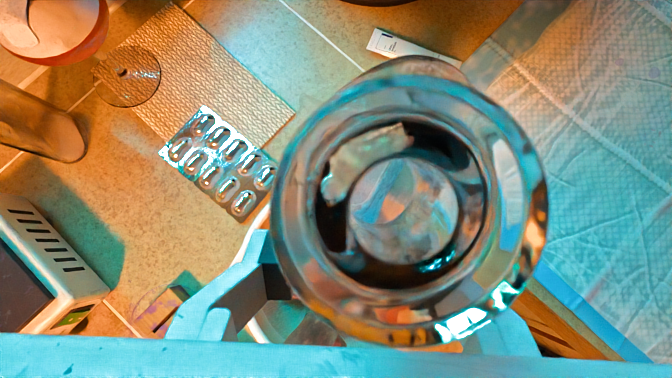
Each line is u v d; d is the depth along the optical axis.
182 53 0.429
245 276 0.099
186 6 0.444
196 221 0.399
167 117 0.414
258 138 0.413
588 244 0.403
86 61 0.427
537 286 0.398
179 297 0.361
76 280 0.342
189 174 0.402
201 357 0.071
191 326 0.084
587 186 0.416
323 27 0.444
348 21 0.446
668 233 0.407
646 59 0.446
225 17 0.442
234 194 0.399
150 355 0.071
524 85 0.433
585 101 0.433
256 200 0.399
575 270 0.397
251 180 0.402
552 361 0.073
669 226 0.408
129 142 0.412
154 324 0.354
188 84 0.422
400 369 0.069
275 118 0.418
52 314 0.317
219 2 0.446
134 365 0.068
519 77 0.435
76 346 0.072
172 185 0.405
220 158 0.405
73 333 0.376
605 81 0.439
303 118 0.423
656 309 0.393
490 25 0.451
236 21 0.442
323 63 0.436
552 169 0.417
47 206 0.397
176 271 0.389
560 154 0.421
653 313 0.393
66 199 0.399
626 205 0.412
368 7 0.451
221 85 0.423
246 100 0.421
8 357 0.069
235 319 0.101
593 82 0.438
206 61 0.428
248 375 0.067
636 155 0.422
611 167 0.420
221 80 0.424
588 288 0.392
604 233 0.406
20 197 0.380
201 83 0.423
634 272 0.399
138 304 0.382
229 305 0.096
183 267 0.390
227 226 0.399
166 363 0.069
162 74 0.423
